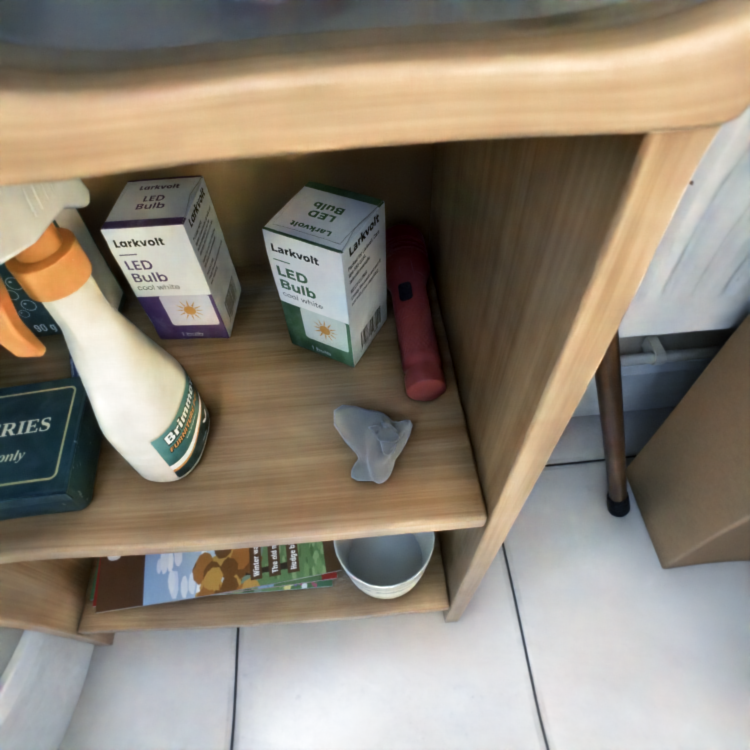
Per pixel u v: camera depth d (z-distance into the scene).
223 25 0.115
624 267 0.147
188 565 0.566
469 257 0.310
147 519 0.328
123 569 0.567
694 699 0.550
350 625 0.613
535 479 0.269
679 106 0.104
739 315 0.467
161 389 0.297
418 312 0.386
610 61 0.096
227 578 0.555
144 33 0.114
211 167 0.395
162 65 0.102
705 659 0.570
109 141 0.101
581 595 0.618
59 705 0.547
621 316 0.165
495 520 0.316
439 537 0.587
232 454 0.355
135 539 0.320
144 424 0.290
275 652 0.597
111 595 0.549
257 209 0.429
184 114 0.098
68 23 0.117
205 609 0.547
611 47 0.096
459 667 0.577
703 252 0.398
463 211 0.315
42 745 0.533
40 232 0.202
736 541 0.542
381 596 0.527
